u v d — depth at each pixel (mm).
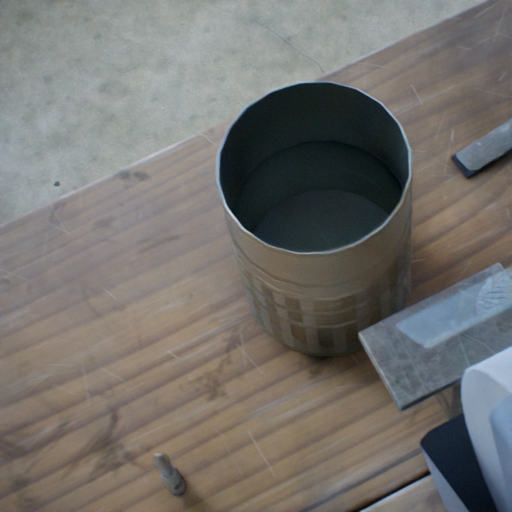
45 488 575
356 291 533
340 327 561
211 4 1701
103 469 577
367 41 1665
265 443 578
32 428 587
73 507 571
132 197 631
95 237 624
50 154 1623
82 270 617
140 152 1618
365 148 561
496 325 487
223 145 515
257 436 579
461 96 644
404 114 642
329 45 1666
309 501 566
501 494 475
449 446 509
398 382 480
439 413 579
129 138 1627
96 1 1713
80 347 601
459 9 1677
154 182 634
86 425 586
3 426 588
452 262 608
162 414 586
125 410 588
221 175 518
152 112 1640
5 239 626
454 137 635
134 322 605
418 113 641
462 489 515
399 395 478
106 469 577
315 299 533
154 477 574
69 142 1629
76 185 1604
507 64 650
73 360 599
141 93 1652
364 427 578
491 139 628
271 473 572
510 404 359
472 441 481
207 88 1650
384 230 498
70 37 1692
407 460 571
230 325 602
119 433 584
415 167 630
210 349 597
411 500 564
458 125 638
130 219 627
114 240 622
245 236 504
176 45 1678
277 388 588
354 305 545
